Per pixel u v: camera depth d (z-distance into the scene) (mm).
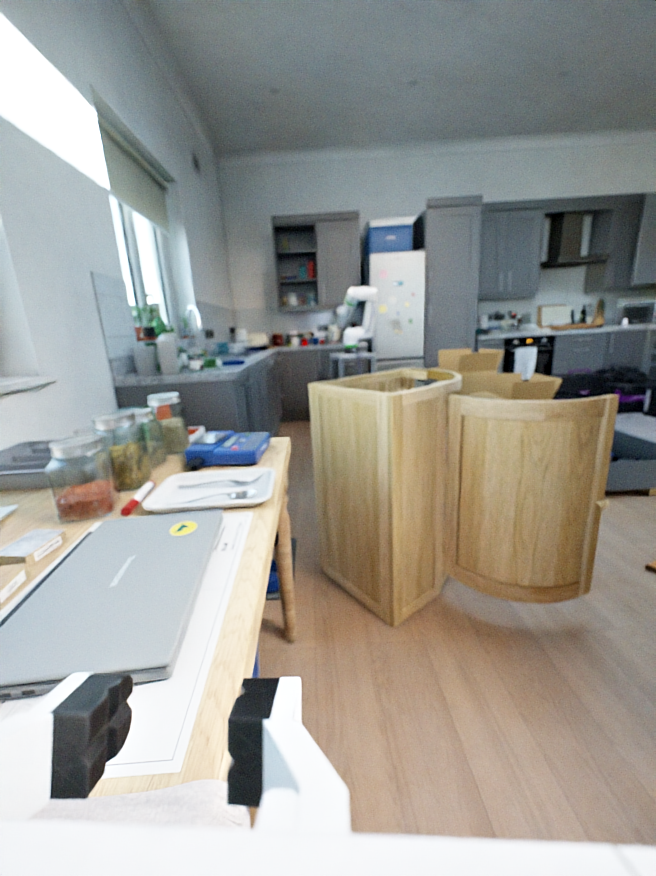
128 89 2142
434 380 4327
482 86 3223
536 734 965
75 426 1487
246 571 519
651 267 3985
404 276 3929
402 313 4024
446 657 1203
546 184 4359
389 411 1140
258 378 2598
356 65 2872
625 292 4672
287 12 2358
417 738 973
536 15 2500
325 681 1146
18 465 921
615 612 1342
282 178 4295
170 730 314
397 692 1098
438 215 3883
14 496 833
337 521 1507
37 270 1330
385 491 1227
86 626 404
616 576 1525
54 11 1515
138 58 2306
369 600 1422
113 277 1848
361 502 1353
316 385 1430
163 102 2692
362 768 914
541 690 1078
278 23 2438
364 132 3865
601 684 1085
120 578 483
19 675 349
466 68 2981
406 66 2916
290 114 3465
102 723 84
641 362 4309
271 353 3370
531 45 2772
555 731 970
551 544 1218
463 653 1214
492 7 2414
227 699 338
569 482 1164
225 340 4149
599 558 1643
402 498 1235
